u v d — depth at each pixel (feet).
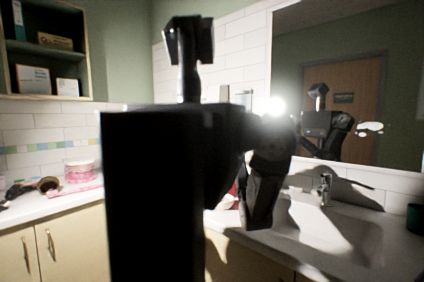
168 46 1.593
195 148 1.028
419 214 2.273
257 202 1.701
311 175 3.457
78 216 3.435
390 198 2.795
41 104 4.239
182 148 0.968
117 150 1.097
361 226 2.657
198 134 1.056
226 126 1.243
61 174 4.611
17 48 3.666
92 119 5.022
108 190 1.161
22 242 2.898
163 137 0.977
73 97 4.043
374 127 2.792
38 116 4.216
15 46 3.559
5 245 2.763
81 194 3.527
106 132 1.109
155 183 1.030
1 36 3.218
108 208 1.180
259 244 2.188
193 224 1.053
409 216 2.368
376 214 2.787
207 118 1.277
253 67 3.973
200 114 1.070
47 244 3.129
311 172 3.452
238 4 4.078
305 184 3.540
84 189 3.654
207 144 1.300
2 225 2.678
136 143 1.043
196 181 1.057
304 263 1.887
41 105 4.240
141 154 1.040
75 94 4.264
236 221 2.620
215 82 4.650
